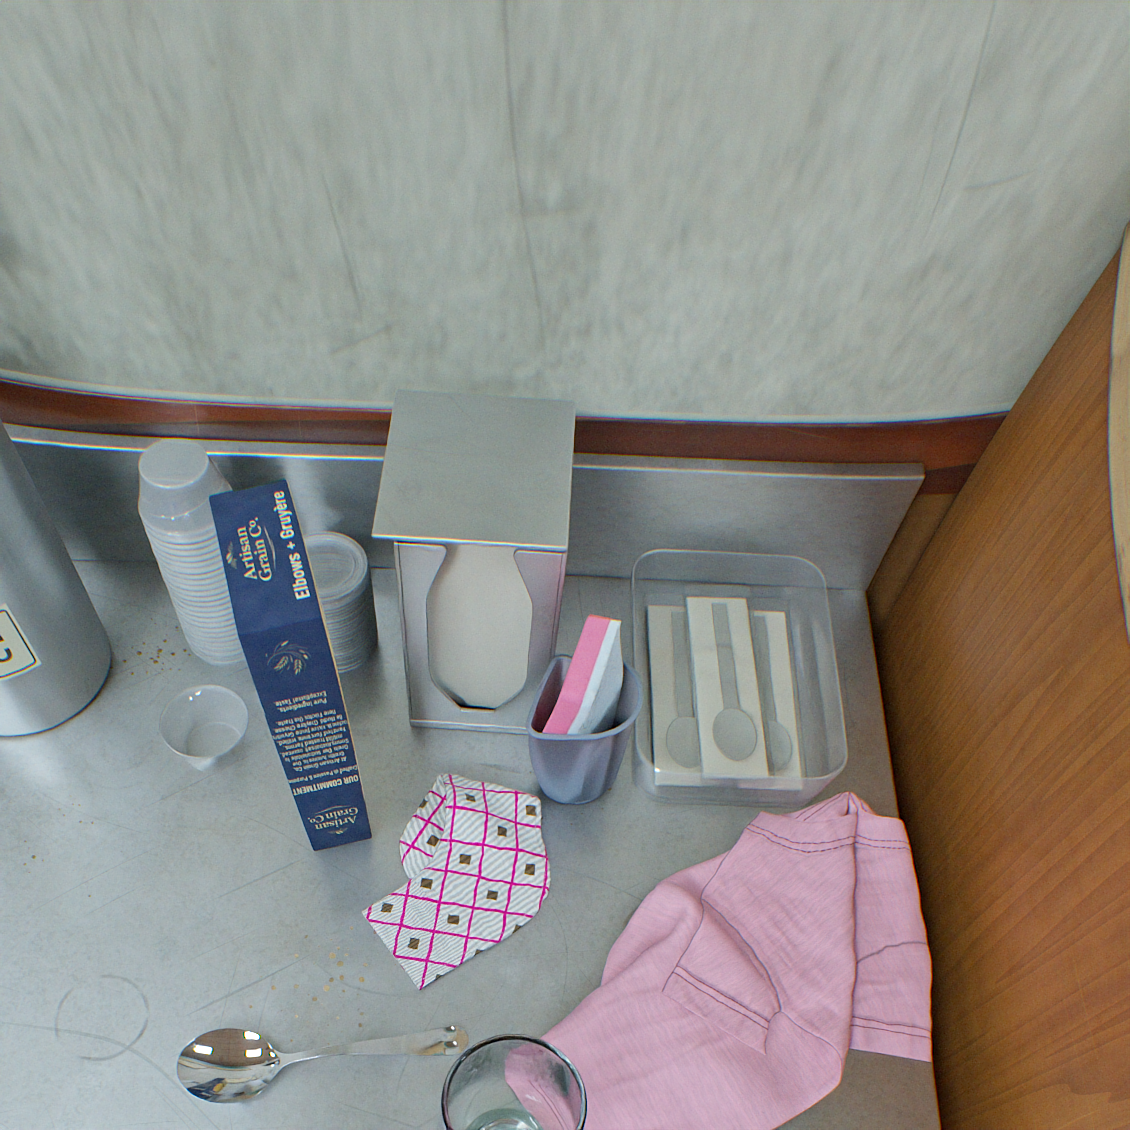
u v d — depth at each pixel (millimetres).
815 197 541
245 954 632
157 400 641
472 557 565
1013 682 591
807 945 627
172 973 627
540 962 631
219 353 613
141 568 752
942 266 570
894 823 653
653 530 704
